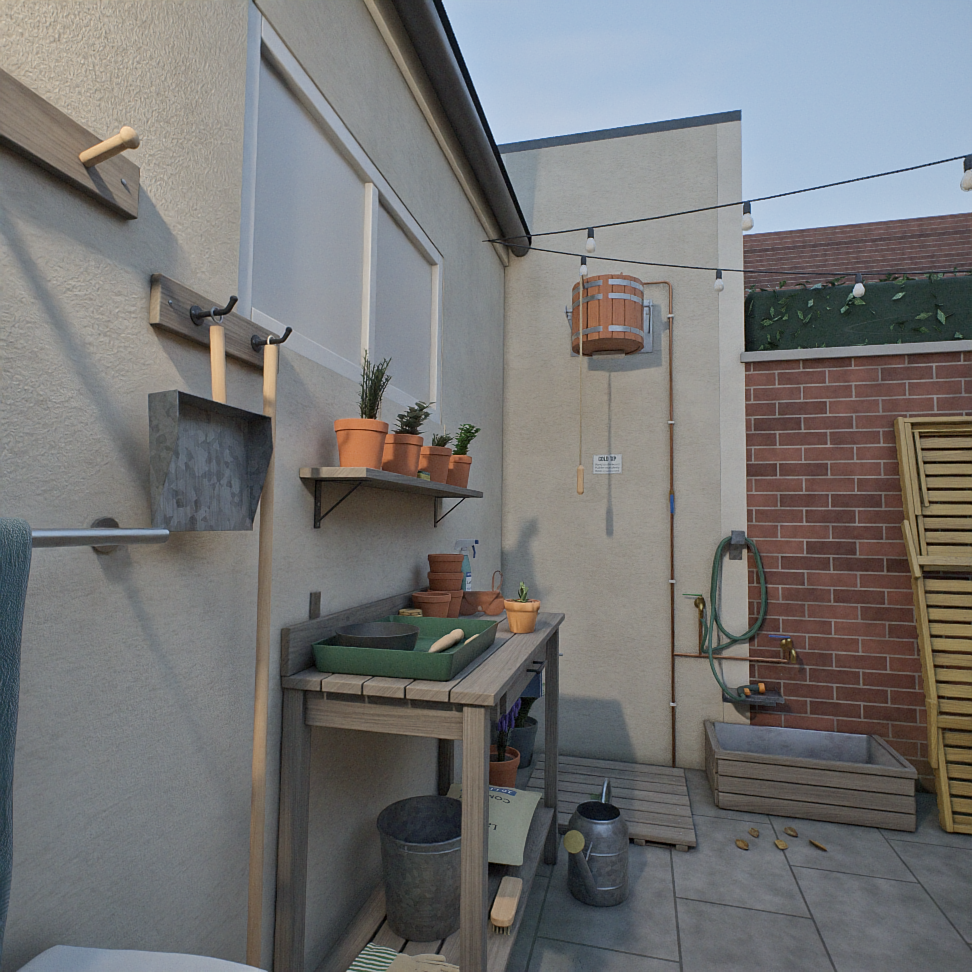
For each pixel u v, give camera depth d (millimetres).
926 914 1882
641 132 3246
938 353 2840
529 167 3385
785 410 2983
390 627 1471
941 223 8198
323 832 1439
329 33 1480
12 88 716
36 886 760
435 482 1741
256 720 1097
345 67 1560
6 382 725
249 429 1100
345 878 1545
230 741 1115
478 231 2832
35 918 759
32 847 755
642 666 3066
